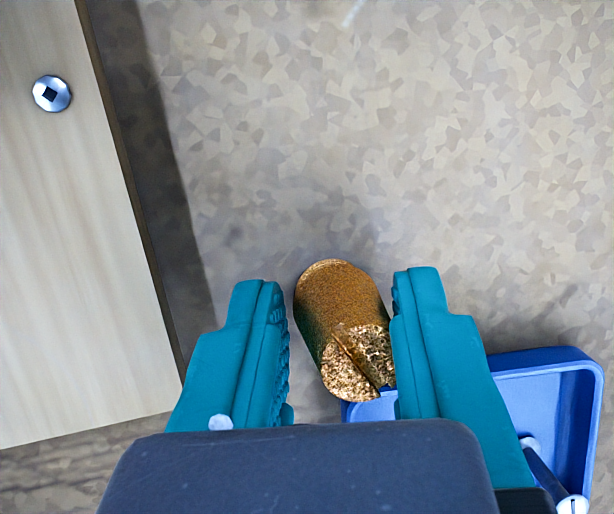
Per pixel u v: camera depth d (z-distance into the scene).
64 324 0.143
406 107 0.151
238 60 0.141
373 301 0.134
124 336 0.147
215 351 0.114
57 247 0.137
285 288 0.162
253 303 0.129
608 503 0.208
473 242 0.166
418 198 0.160
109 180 0.134
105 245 0.139
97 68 0.130
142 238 0.142
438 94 0.151
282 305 0.147
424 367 0.104
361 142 0.152
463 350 0.106
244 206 0.153
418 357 0.107
